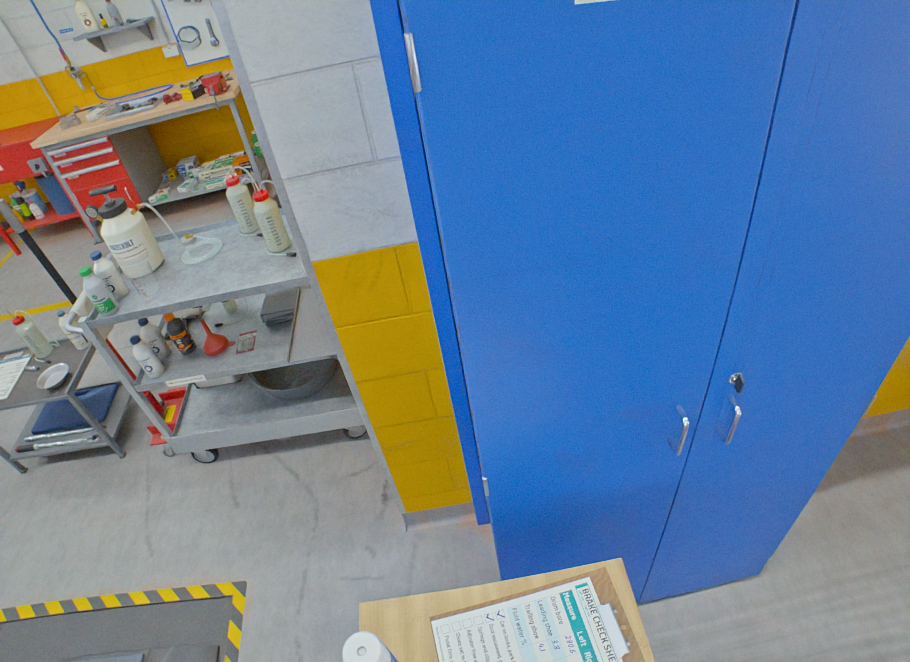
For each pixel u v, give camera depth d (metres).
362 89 0.962
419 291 1.290
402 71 0.907
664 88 0.575
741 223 0.711
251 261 1.885
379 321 1.335
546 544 1.271
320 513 2.094
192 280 1.853
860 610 1.550
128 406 2.670
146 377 2.010
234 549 2.011
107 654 1.708
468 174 0.623
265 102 0.951
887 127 0.631
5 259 4.201
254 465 2.302
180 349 2.051
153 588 1.916
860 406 1.062
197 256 1.972
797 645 1.510
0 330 3.390
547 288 0.750
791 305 0.830
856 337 0.906
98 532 2.125
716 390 0.952
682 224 0.702
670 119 0.601
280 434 2.203
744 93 0.586
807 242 0.746
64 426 2.420
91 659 1.689
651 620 1.640
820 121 0.617
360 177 1.080
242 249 1.957
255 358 2.006
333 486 2.180
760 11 0.524
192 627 1.801
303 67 0.919
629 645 0.858
